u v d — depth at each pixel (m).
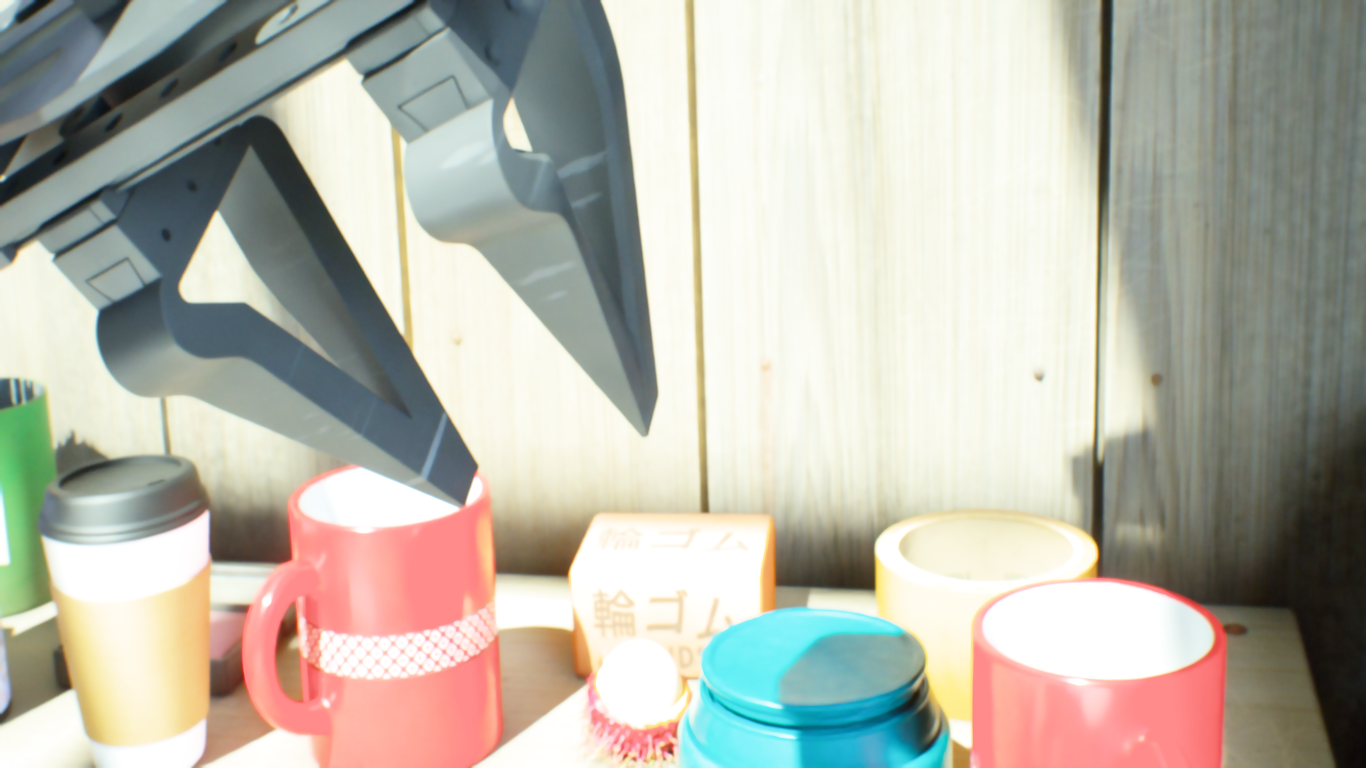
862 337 0.887
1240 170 0.834
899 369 0.887
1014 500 0.890
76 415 0.985
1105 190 0.857
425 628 0.721
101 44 0.302
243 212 0.373
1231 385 0.856
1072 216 0.855
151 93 0.324
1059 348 0.869
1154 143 0.839
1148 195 0.845
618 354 0.336
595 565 0.811
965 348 0.878
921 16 0.848
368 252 0.930
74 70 0.302
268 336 0.353
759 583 0.799
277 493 0.970
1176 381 0.861
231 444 0.969
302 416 0.361
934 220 0.867
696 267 0.904
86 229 0.336
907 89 0.856
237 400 0.359
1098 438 0.883
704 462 0.927
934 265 0.872
